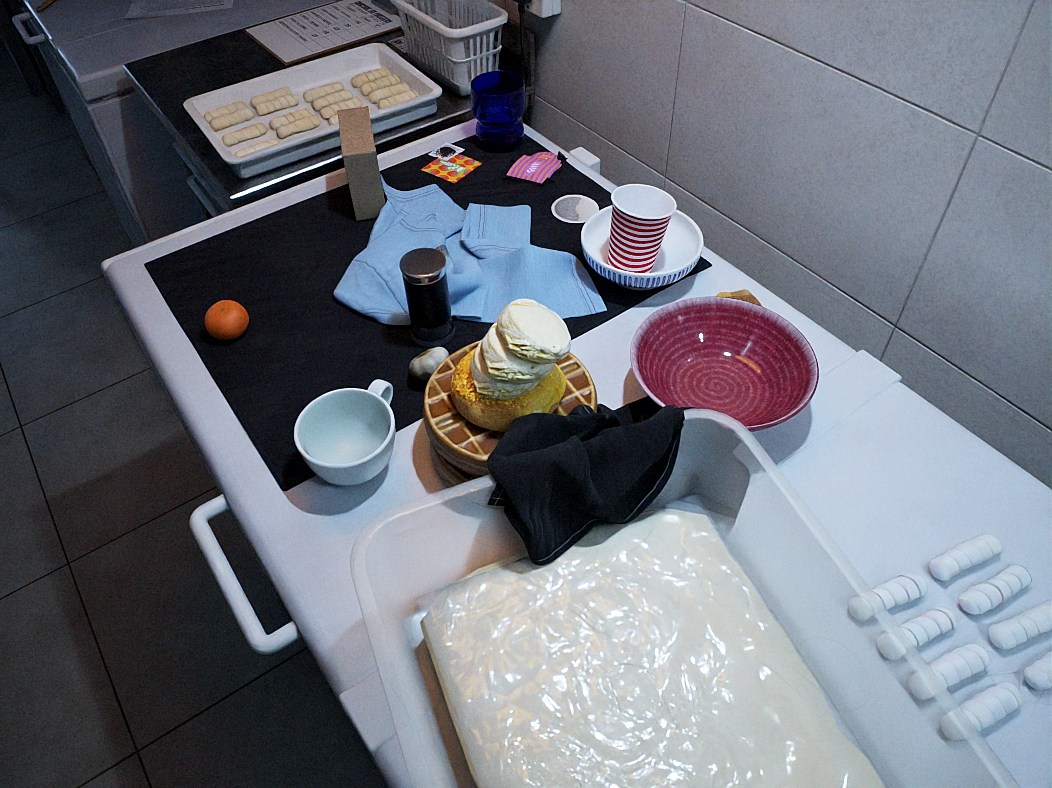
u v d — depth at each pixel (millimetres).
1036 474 947
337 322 971
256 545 767
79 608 1701
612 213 946
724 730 583
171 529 1837
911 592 689
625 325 958
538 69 1430
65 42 1712
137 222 1913
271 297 1007
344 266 1046
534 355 689
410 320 957
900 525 757
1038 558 728
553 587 667
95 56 1654
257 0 1834
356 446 823
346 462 810
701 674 613
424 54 1441
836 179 998
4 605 1707
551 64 1390
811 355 829
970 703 622
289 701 1556
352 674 670
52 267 2531
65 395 2139
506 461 654
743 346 889
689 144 1194
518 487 644
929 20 804
